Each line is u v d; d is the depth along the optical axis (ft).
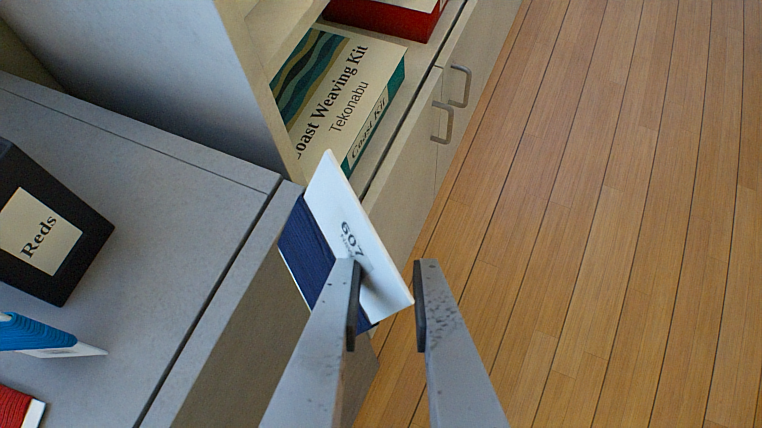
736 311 3.609
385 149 2.336
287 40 1.163
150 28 1.020
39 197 0.822
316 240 0.530
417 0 2.459
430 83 2.496
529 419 3.370
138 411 0.861
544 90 4.708
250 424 1.269
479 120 4.578
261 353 1.168
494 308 3.757
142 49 1.120
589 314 3.688
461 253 3.980
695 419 3.273
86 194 1.087
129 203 1.068
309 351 0.352
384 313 0.473
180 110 1.344
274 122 1.226
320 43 2.351
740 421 3.233
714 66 4.776
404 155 2.409
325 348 0.356
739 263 3.789
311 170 2.016
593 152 4.354
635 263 3.852
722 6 5.203
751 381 3.355
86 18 1.097
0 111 1.233
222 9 0.882
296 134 2.105
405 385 3.532
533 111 4.596
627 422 3.308
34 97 1.246
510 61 4.901
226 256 0.996
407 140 2.357
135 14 0.993
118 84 1.370
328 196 0.479
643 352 3.526
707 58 4.830
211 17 0.895
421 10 2.422
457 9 2.735
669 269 3.809
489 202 4.178
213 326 0.937
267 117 1.185
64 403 0.871
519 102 4.653
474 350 0.355
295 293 1.250
